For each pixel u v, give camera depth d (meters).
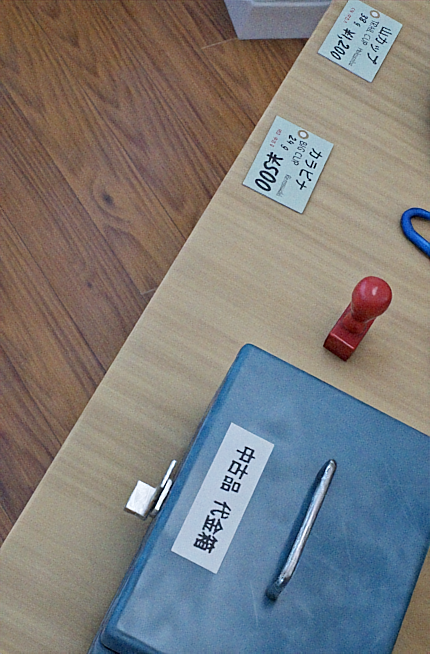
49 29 2.253
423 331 1.217
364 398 1.167
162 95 2.250
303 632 0.957
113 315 2.029
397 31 1.382
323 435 1.036
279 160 1.264
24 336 1.973
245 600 0.957
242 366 1.046
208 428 1.014
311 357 1.173
